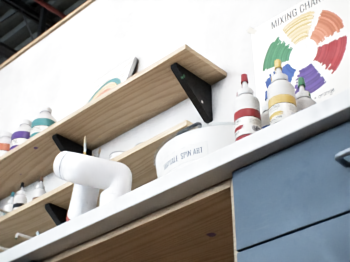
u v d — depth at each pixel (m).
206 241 1.517
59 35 3.222
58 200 2.380
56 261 1.603
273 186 1.207
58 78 3.063
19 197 2.611
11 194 2.726
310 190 1.147
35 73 3.238
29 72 3.286
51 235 1.567
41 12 5.359
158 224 1.443
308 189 1.151
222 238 1.504
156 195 1.373
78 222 1.514
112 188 1.822
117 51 2.808
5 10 5.474
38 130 2.705
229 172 1.299
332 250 1.071
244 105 1.320
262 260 1.159
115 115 2.450
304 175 1.169
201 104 2.219
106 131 2.537
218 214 1.406
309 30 2.087
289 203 1.167
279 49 2.145
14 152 2.654
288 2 2.205
